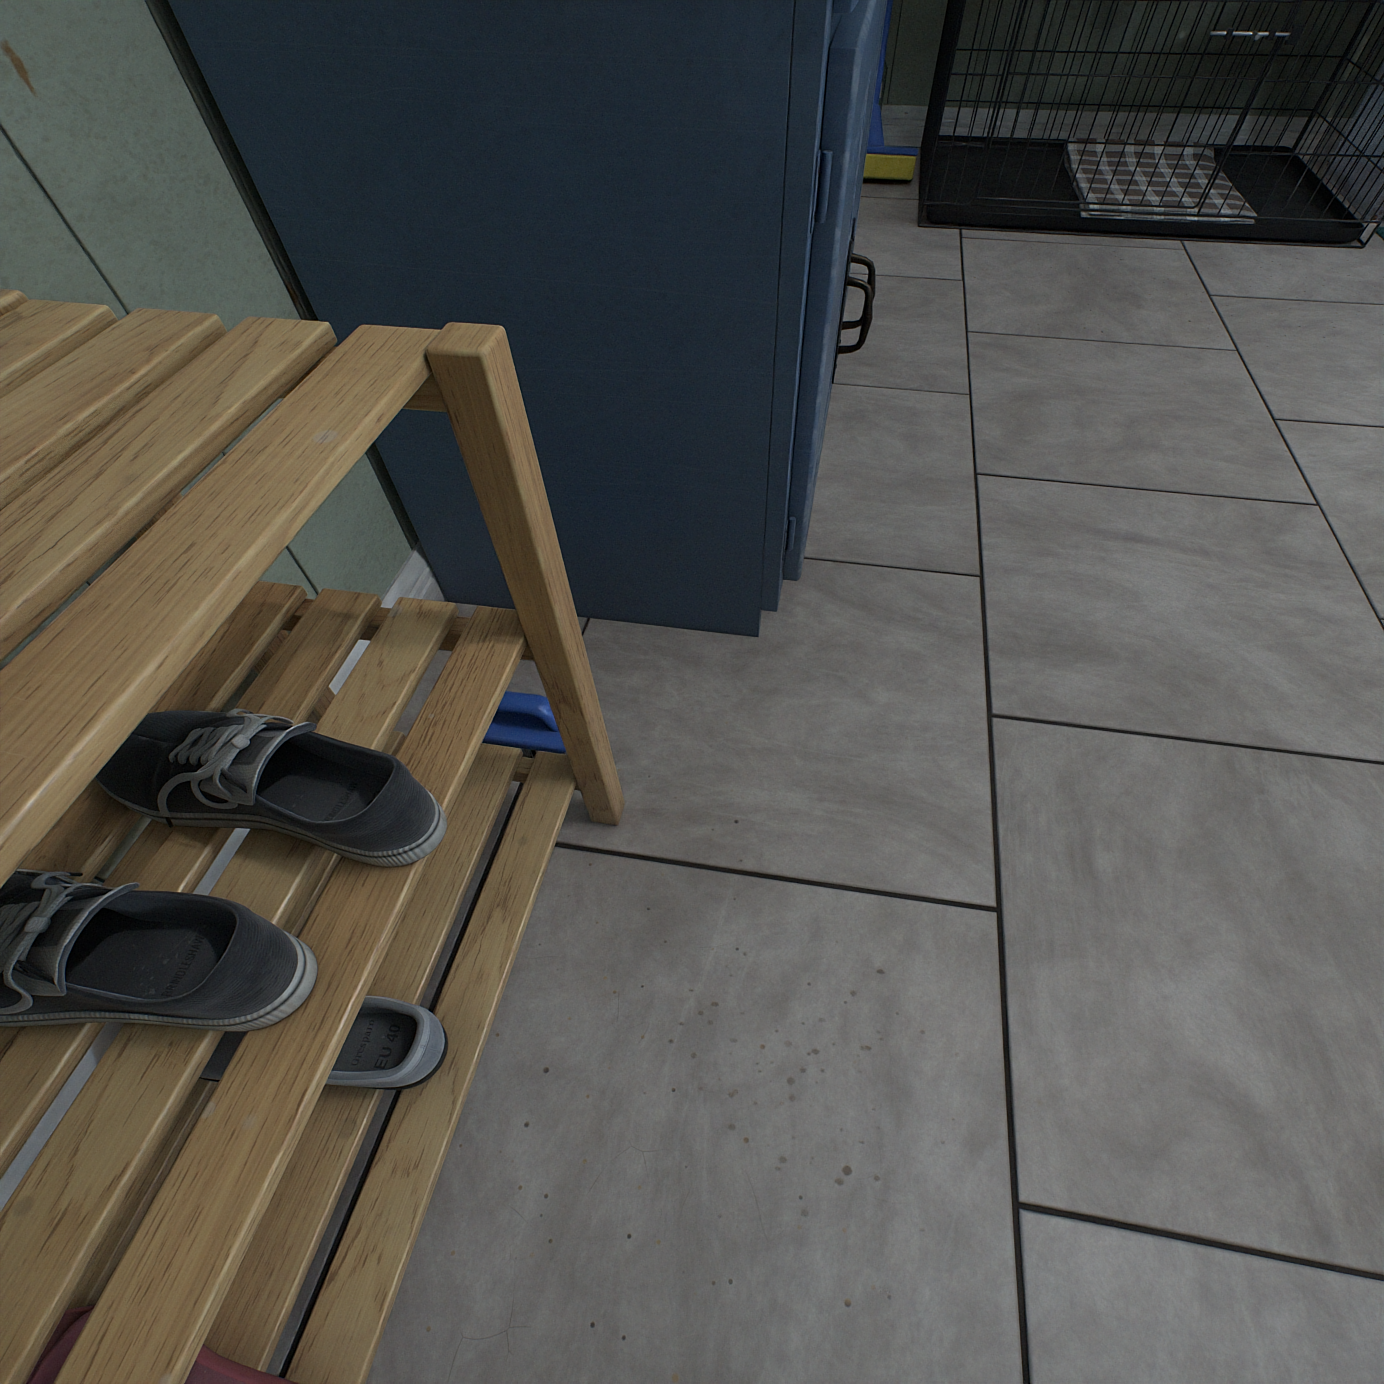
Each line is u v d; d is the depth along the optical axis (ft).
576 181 1.641
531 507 1.291
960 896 2.203
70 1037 1.096
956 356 4.230
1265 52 5.810
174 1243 0.942
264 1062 1.072
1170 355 4.225
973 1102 1.862
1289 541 3.199
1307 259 5.022
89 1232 0.950
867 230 5.412
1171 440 3.688
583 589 2.797
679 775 2.477
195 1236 0.946
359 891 1.237
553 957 2.100
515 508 1.279
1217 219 5.322
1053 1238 1.686
